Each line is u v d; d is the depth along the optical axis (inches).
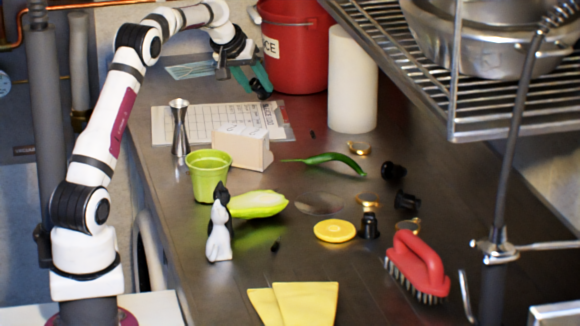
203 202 89.80
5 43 113.85
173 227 86.25
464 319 74.22
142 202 118.38
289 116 104.70
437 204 88.60
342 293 77.18
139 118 105.08
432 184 91.69
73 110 117.70
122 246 128.64
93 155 73.05
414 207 87.51
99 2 115.33
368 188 91.32
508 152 54.55
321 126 102.50
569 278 72.75
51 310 83.27
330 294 76.05
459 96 66.23
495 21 72.24
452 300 76.29
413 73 65.53
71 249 72.95
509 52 61.88
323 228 84.82
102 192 73.13
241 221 86.86
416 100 64.84
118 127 74.68
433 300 76.34
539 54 59.66
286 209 88.43
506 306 75.48
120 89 74.95
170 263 83.11
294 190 91.30
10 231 125.07
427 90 67.17
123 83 75.11
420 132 96.57
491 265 56.73
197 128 102.30
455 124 62.66
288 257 81.86
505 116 60.01
